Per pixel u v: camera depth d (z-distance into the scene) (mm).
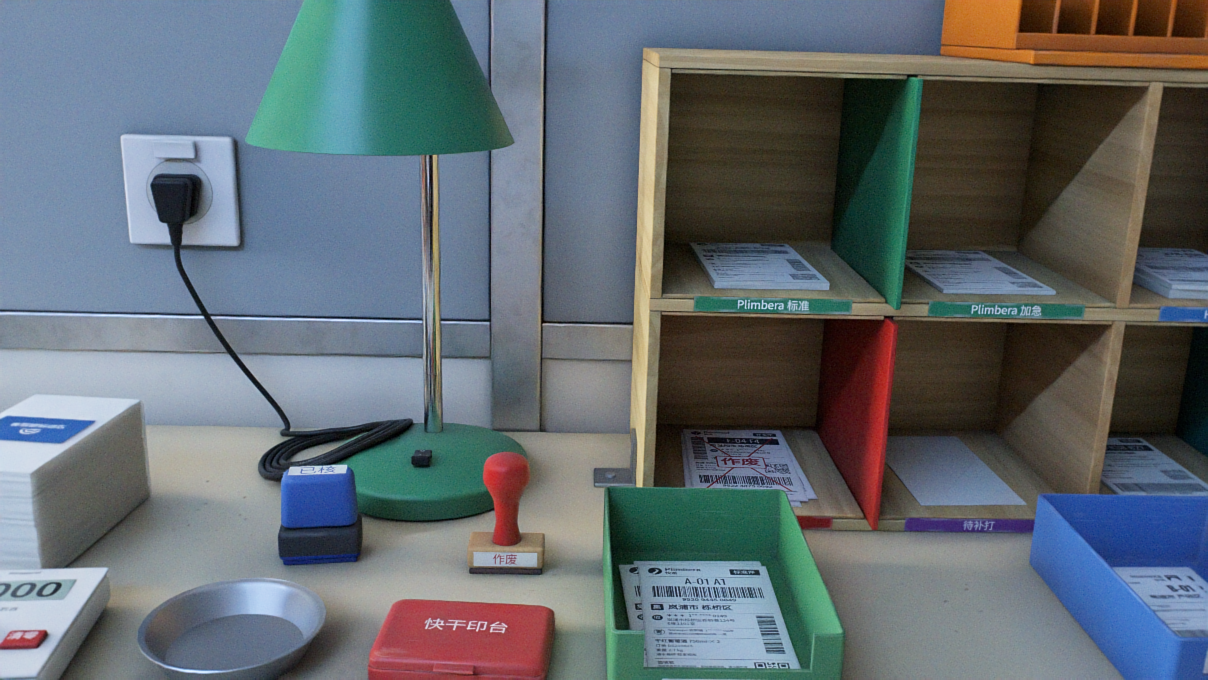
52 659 535
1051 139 805
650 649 581
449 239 868
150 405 903
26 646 534
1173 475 815
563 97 840
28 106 834
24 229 859
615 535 689
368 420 910
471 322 885
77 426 690
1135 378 896
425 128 532
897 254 679
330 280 875
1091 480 735
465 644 566
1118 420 906
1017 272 773
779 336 880
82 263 867
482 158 851
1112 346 709
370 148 522
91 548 687
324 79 530
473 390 905
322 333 884
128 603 625
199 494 768
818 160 843
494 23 819
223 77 831
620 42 830
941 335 883
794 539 641
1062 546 652
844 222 816
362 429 864
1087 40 682
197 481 790
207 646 579
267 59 828
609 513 647
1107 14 714
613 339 891
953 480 800
